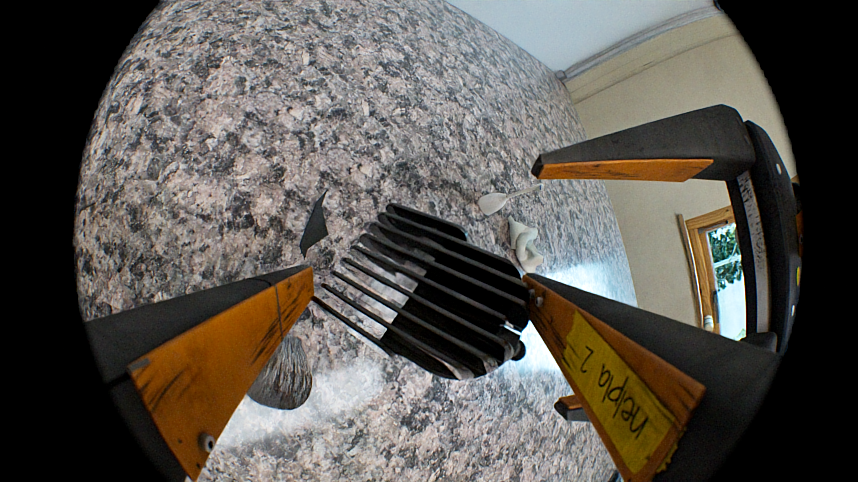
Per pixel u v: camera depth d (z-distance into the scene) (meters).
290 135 0.256
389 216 0.105
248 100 0.233
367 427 0.231
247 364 0.053
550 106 0.759
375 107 0.336
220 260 0.193
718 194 0.905
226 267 0.195
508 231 0.445
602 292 0.654
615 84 1.188
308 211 0.253
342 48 0.325
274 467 0.169
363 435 0.226
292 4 0.286
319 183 0.266
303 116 0.270
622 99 1.177
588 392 0.051
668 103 1.018
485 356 0.072
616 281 0.751
